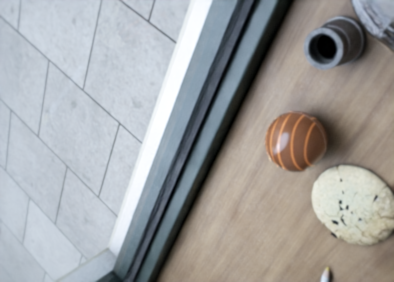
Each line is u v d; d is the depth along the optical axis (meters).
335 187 0.489
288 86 0.499
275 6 0.450
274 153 0.465
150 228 0.690
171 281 0.759
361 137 0.467
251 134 0.553
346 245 0.522
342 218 0.497
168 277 0.761
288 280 0.595
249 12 0.464
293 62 0.486
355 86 0.452
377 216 0.471
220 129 0.554
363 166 0.476
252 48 0.482
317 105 0.485
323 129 0.462
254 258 0.621
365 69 0.441
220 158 0.597
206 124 0.558
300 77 0.486
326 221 0.512
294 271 0.584
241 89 0.521
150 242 0.709
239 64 0.499
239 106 0.551
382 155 0.459
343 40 0.405
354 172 0.474
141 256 0.731
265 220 0.585
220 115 0.540
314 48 0.430
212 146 0.571
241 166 0.580
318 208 0.513
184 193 0.626
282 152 0.458
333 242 0.531
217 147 0.587
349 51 0.417
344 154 0.485
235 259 0.645
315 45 0.431
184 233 0.696
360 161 0.476
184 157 0.592
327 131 0.488
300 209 0.545
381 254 0.498
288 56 0.487
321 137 0.455
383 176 0.466
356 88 0.452
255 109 0.537
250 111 0.542
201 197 0.645
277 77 0.504
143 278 0.762
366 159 0.471
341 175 0.482
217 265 0.673
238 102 0.540
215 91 0.527
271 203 0.570
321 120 0.488
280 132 0.458
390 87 0.432
